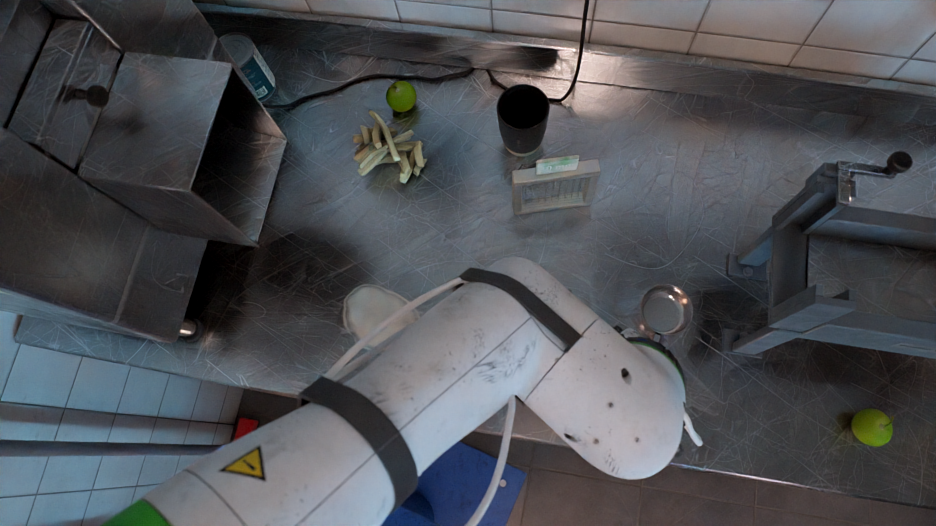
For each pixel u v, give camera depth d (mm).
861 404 824
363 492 384
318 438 387
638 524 1599
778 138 947
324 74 1033
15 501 987
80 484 1139
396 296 910
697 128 961
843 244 713
